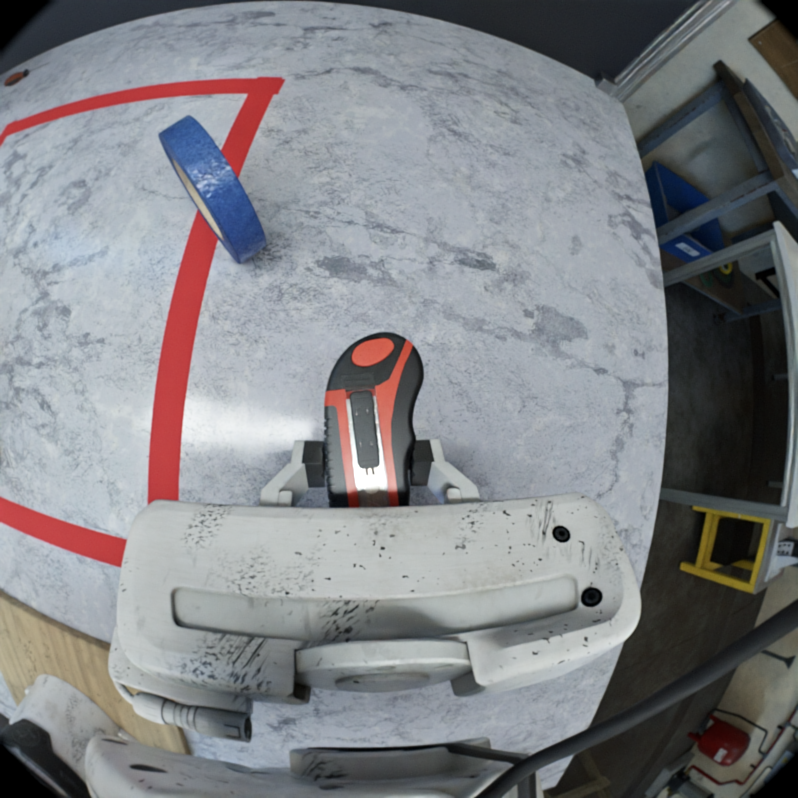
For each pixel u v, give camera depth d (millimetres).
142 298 273
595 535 131
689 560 1305
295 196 308
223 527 124
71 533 242
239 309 293
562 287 359
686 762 1281
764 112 391
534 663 85
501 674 86
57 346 250
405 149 333
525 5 304
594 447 356
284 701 91
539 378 346
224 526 125
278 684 83
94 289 262
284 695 82
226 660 85
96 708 200
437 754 62
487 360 335
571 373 354
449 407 325
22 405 236
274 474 291
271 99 306
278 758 262
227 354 289
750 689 1251
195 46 287
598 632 92
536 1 291
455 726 307
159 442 271
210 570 110
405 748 71
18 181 229
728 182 953
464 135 350
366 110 328
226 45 296
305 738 273
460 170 344
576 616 104
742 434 1440
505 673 85
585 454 353
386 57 339
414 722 298
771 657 1226
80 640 216
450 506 144
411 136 336
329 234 312
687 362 1341
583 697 343
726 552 1074
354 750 78
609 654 353
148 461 268
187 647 85
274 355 297
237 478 285
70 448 249
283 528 128
